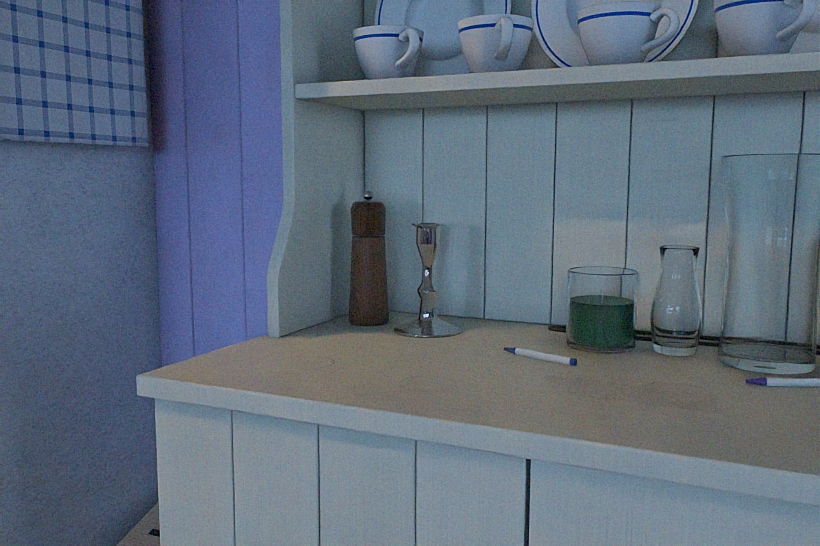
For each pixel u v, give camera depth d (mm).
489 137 1019
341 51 1031
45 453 1138
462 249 1053
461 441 608
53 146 1121
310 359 818
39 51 1020
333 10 1006
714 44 889
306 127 961
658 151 929
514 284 1027
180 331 1326
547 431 586
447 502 633
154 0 1268
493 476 613
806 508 516
